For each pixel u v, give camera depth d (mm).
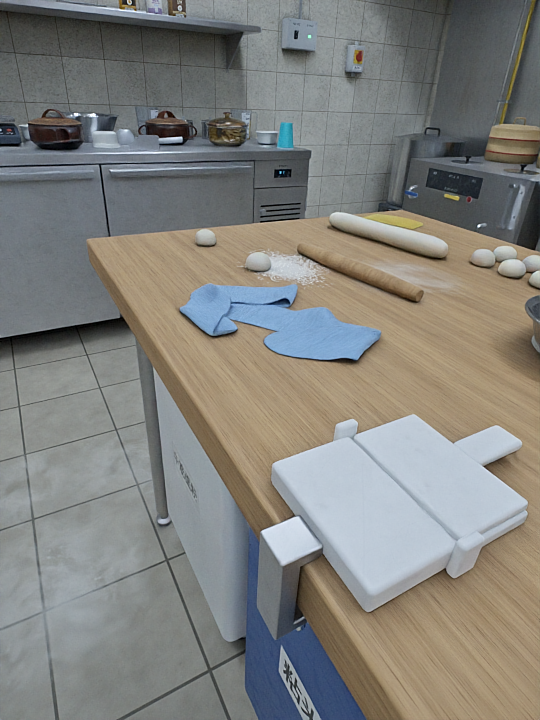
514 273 796
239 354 530
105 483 1426
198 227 2180
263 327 591
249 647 766
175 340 553
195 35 2414
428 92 3287
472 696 234
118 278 723
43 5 1868
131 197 1969
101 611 1079
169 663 987
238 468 372
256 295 666
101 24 2201
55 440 1588
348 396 465
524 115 2753
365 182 3384
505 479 371
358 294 708
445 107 3215
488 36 2844
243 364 511
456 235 1048
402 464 350
